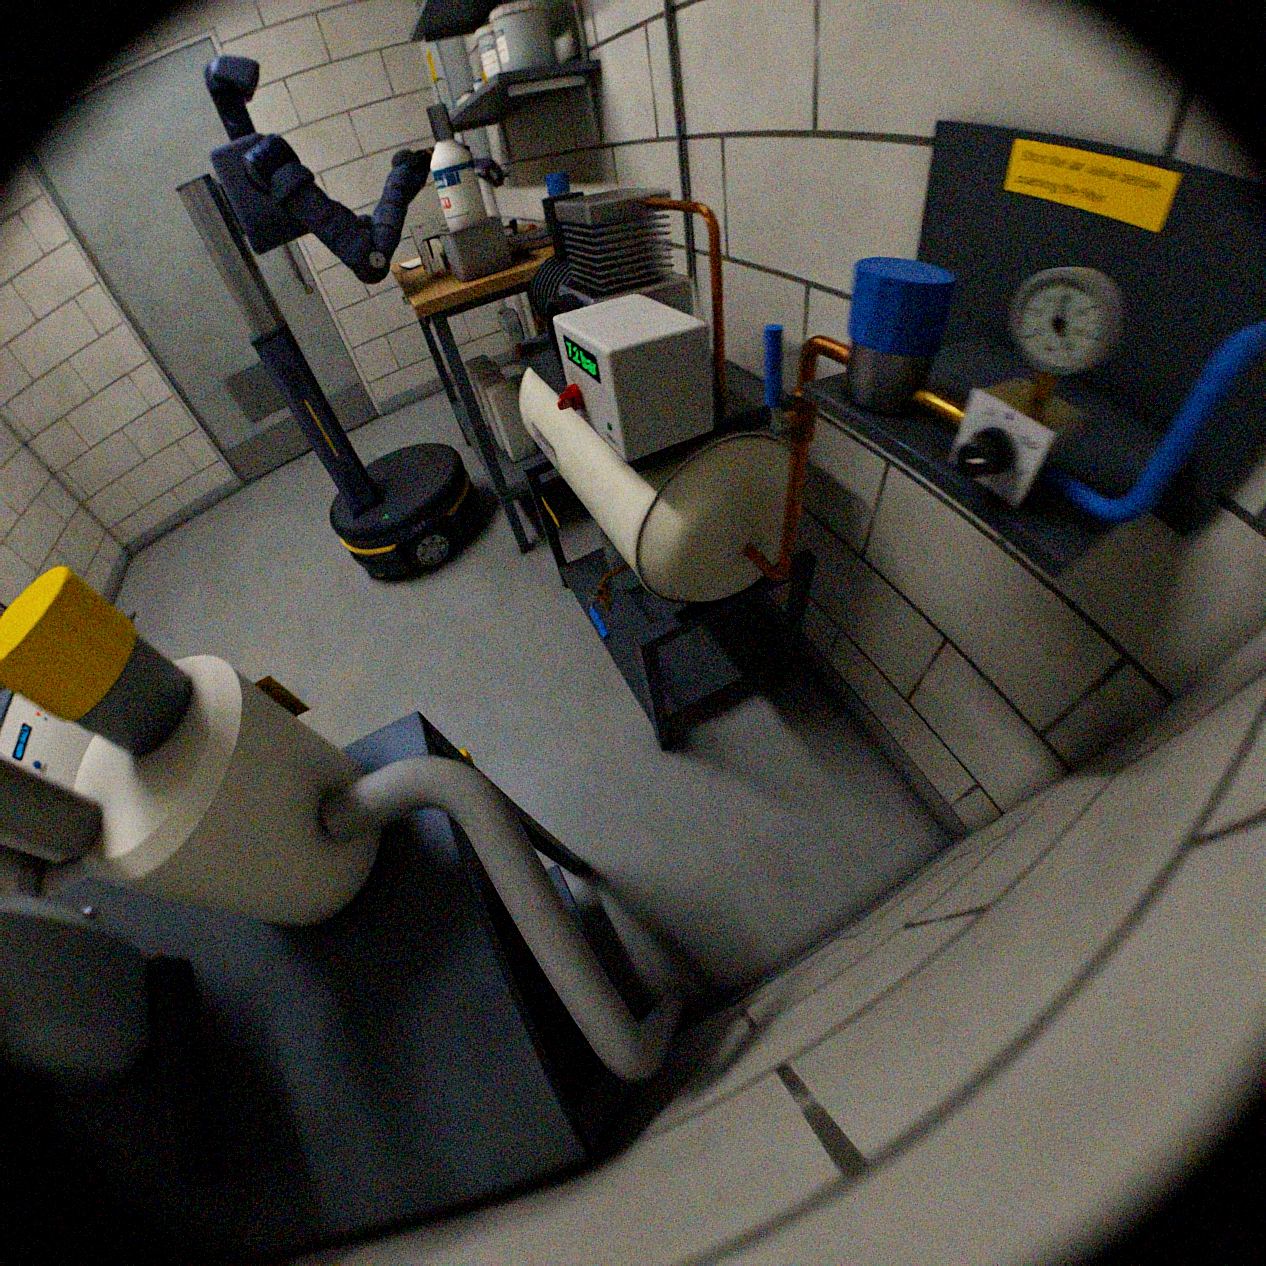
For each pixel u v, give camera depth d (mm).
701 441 645
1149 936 132
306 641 1573
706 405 581
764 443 667
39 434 1567
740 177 641
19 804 159
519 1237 176
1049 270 189
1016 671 642
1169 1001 94
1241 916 95
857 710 1137
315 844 304
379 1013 302
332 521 1542
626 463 710
